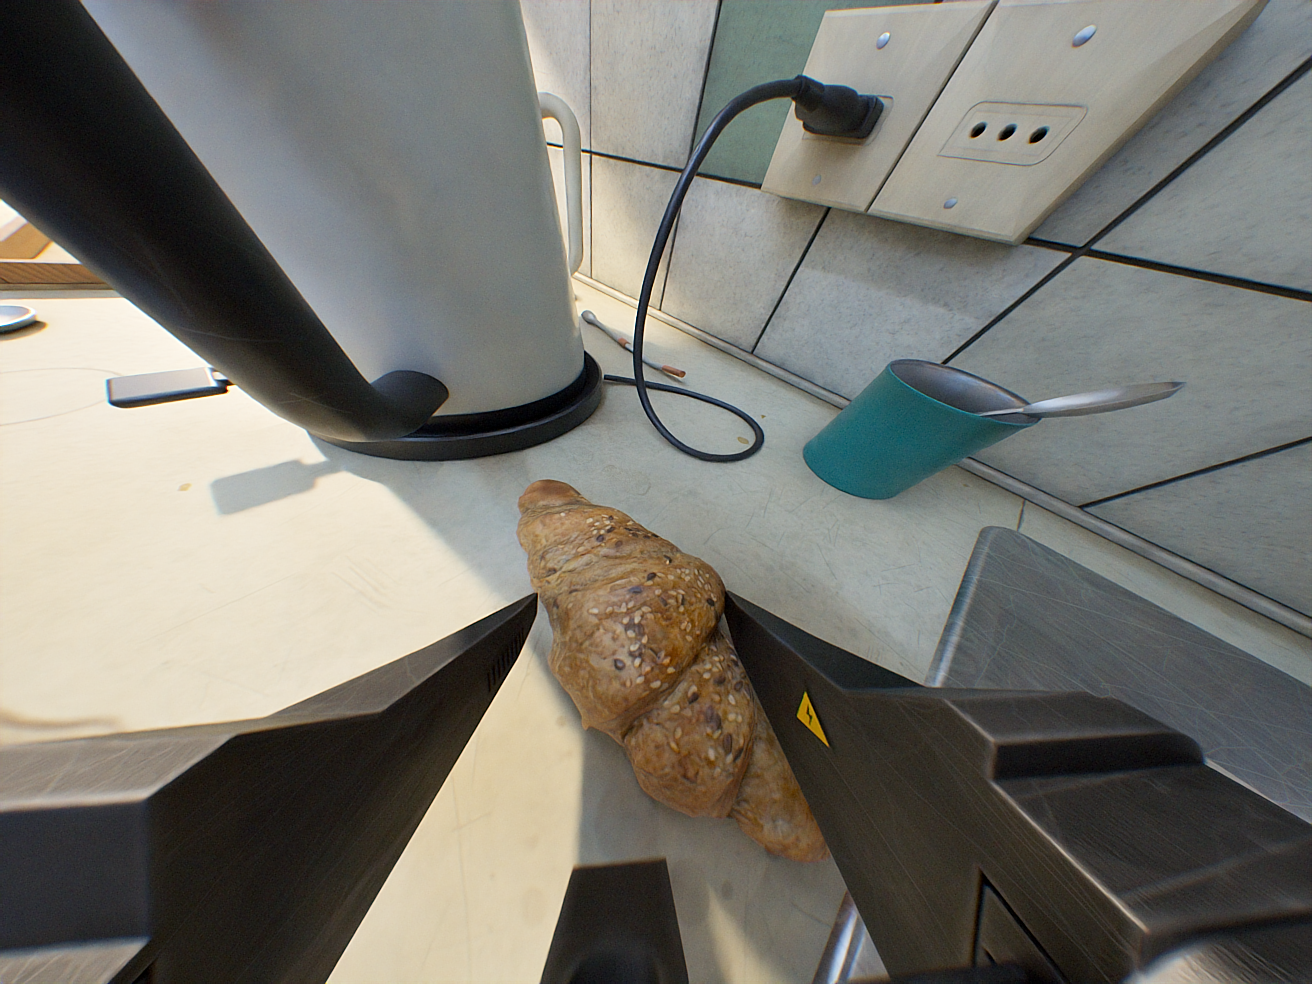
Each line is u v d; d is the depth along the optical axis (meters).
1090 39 0.120
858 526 0.183
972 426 0.140
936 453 0.158
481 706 0.073
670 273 0.348
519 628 0.088
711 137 0.134
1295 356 0.139
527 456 0.180
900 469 0.174
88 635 0.094
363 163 0.083
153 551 0.114
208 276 0.052
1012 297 0.186
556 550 0.107
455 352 0.130
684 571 0.100
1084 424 0.194
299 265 0.095
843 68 0.165
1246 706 0.138
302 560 0.120
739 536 0.163
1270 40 0.112
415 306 0.112
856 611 0.142
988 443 0.151
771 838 0.073
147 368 0.181
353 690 0.053
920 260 0.205
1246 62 0.116
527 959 0.068
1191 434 0.169
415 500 0.147
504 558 0.133
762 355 0.324
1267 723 0.133
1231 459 0.165
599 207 0.366
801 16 0.184
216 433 0.156
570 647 0.086
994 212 0.157
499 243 0.113
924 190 0.169
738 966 0.072
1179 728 0.126
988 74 0.138
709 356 0.333
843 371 0.277
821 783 0.059
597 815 0.085
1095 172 0.148
